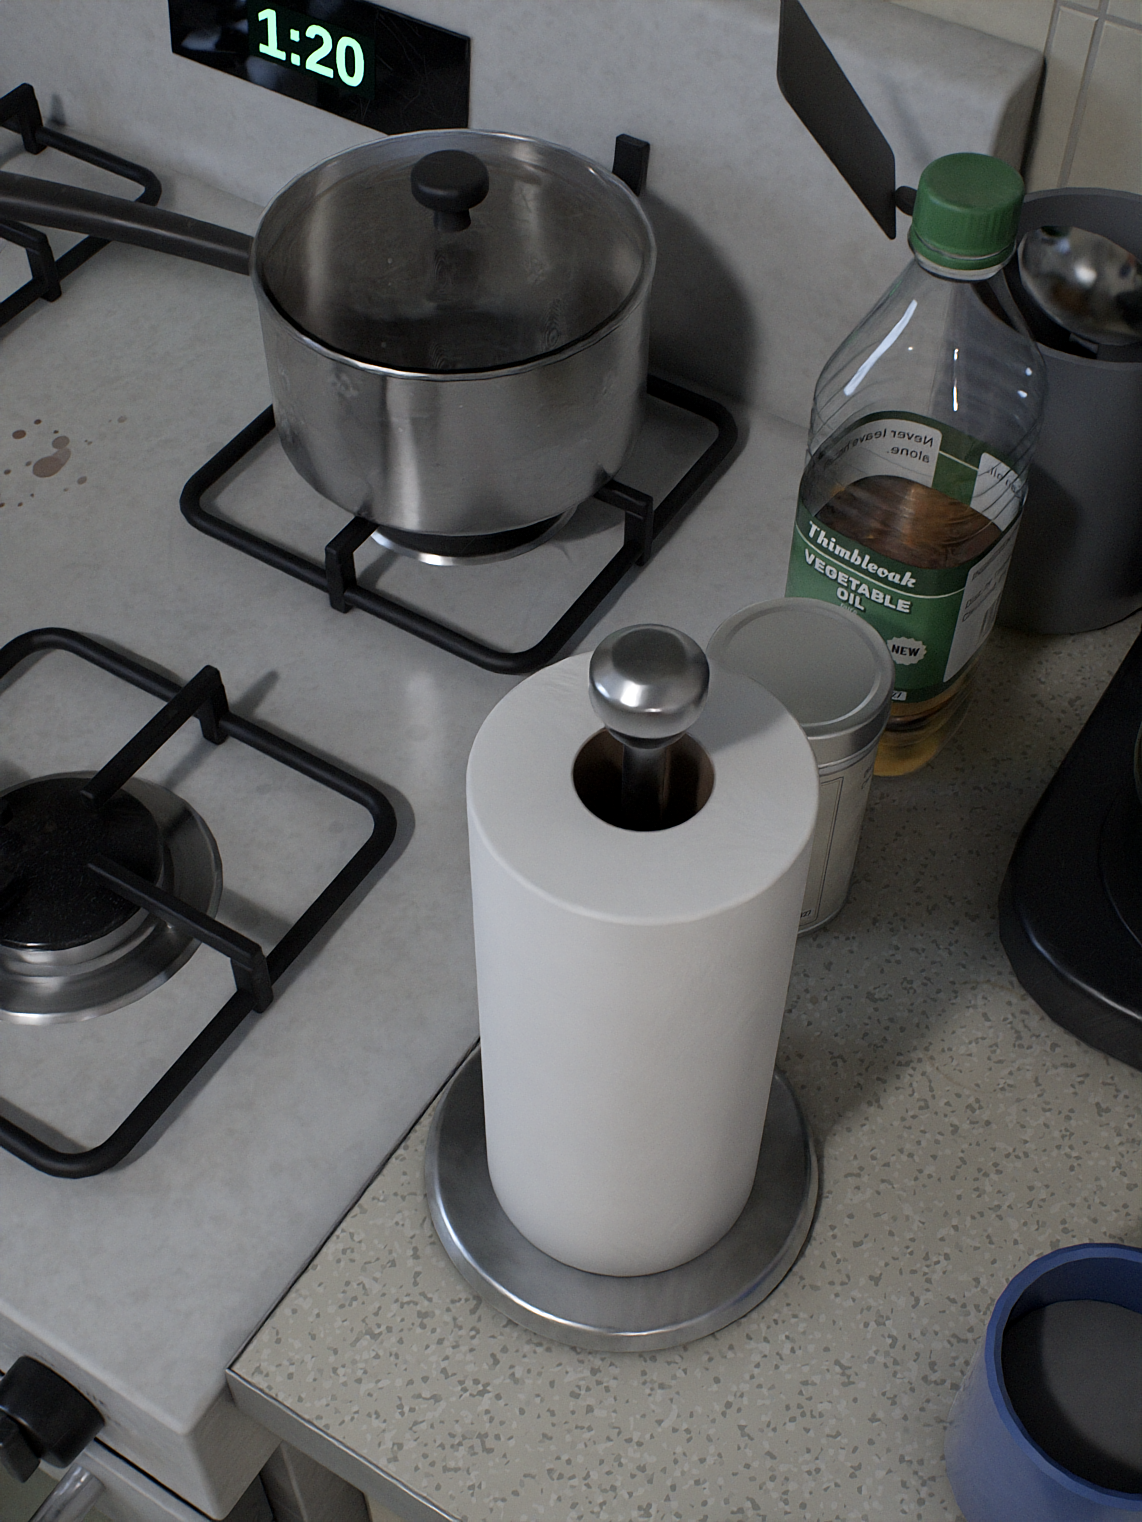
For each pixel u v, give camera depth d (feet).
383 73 3.343
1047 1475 1.882
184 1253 2.357
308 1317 2.266
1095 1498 1.865
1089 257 2.166
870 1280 2.300
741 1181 2.214
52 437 3.283
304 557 3.107
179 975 2.608
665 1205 2.123
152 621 3.017
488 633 3.006
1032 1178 2.385
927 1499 2.139
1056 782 2.633
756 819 1.756
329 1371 2.225
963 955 2.591
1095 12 2.786
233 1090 2.498
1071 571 2.838
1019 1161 2.400
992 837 2.716
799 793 1.776
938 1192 2.373
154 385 3.369
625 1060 1.870
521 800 1.768
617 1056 1.866
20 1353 2.427
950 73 2.824
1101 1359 2.051
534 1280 2.254
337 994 2.591
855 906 2.640
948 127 2.851
